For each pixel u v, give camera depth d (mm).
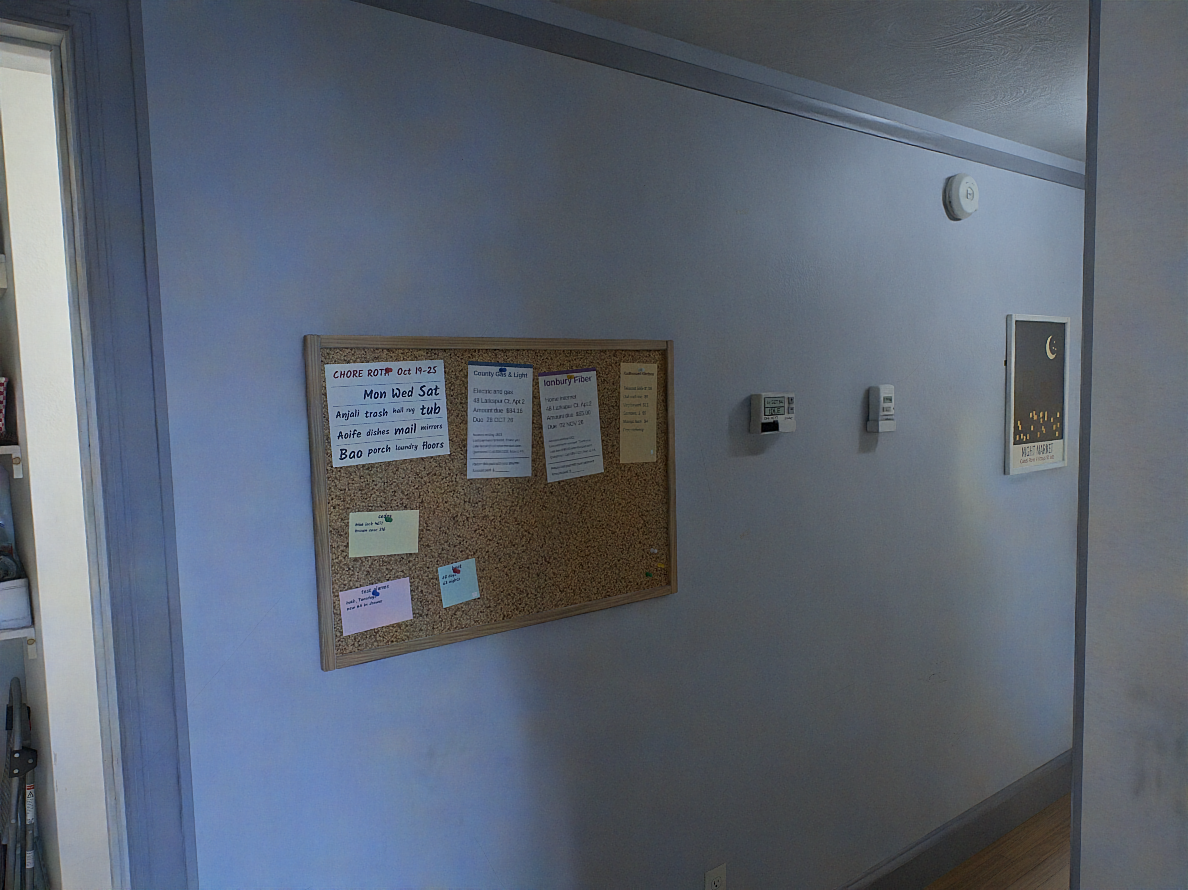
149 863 1286
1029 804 2991
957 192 2483
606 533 1786
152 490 1263
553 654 1737
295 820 1433
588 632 1789
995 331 2718
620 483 1802
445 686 1591
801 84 2103
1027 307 2834
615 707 1844
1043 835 2883
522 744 1702
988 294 2681
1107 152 676
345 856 1489
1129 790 696
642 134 1808
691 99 1886
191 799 1314
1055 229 2923
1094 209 691
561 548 1718
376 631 1488
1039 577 2981
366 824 1510
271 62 1347
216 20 1296
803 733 2237
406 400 1499
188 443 1303
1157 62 645
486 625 1615
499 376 1610
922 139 2399
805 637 2222
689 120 1886
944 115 2439
